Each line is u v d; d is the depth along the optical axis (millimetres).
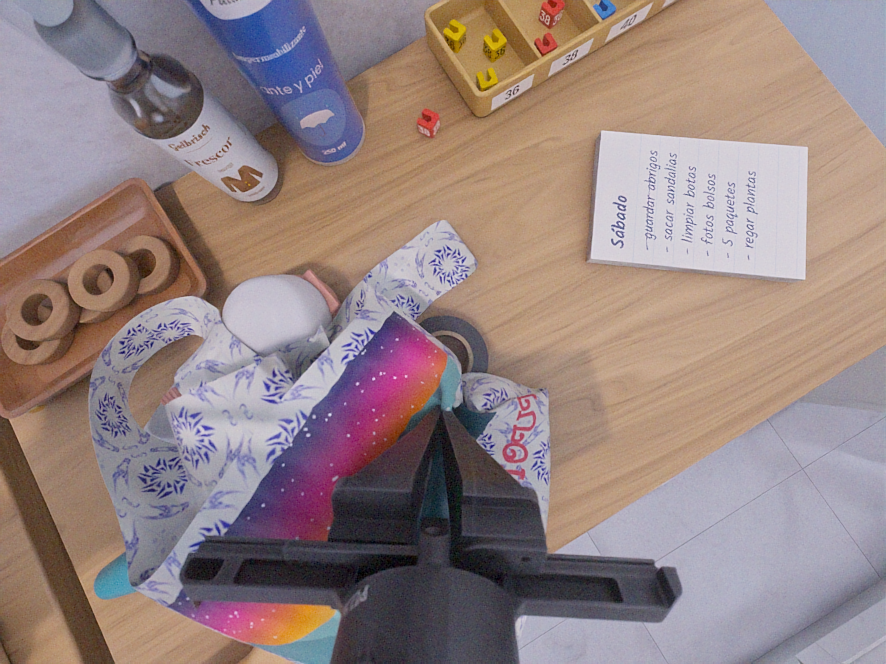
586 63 284
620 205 261
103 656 262
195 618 161
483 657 91
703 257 255
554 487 251
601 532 993
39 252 267
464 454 148
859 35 623
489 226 273
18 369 265
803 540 974
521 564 121
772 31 282
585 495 250
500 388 216
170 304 229
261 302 201
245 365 204
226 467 155
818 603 956
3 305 274
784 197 257
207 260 278
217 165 222
